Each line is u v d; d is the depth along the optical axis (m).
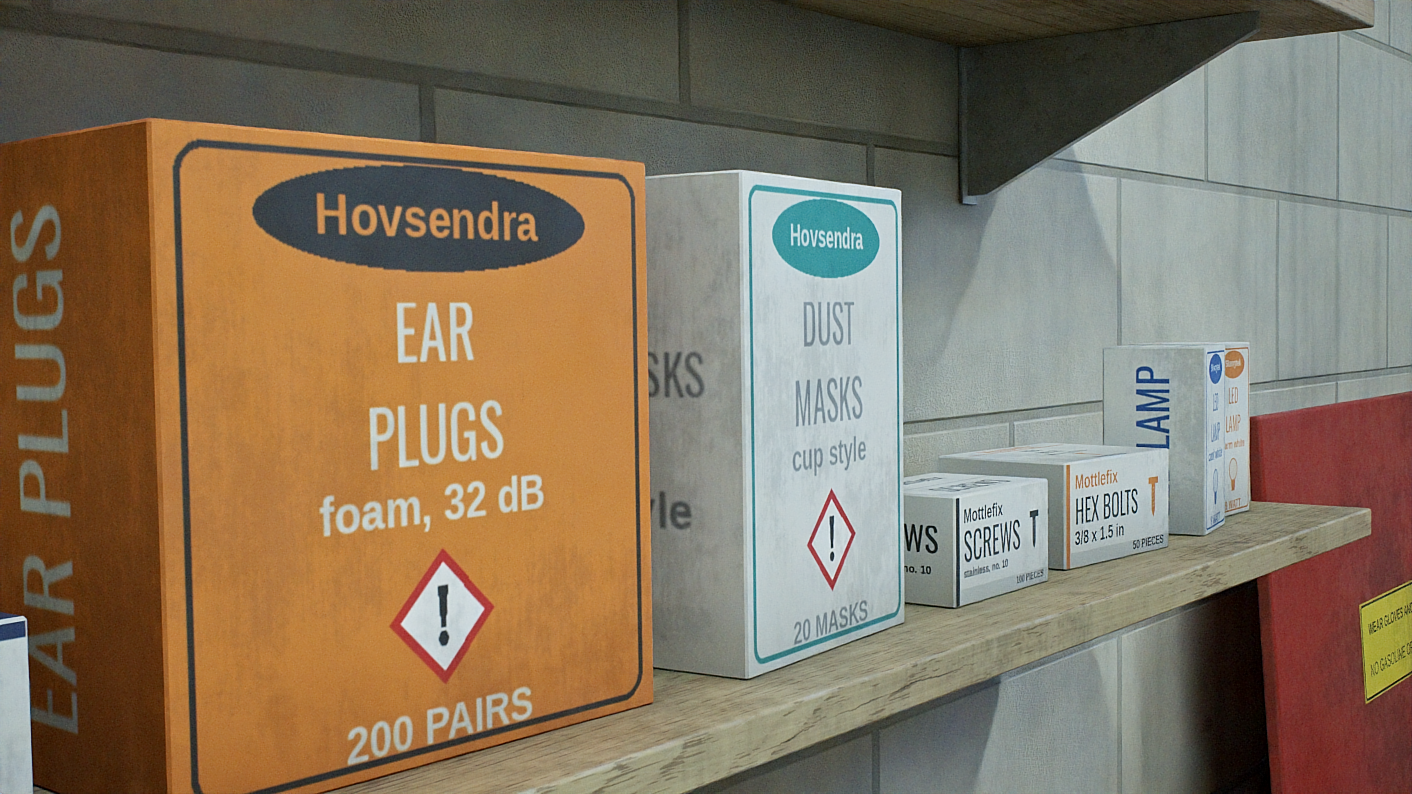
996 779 1.288
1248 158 1.691
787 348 0.668
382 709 0.515
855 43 1.109
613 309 0.589
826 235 0.693
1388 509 1.746
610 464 0.590
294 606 0.490
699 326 0.650
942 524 0.798
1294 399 1.817
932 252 1.194
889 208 0.742
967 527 0.804
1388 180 2.079
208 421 0.467
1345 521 1.127
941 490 0.821
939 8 1.061
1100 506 0.934
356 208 0.503
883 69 1.137
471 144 0.833
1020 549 0.848
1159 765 1.542
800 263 0.675
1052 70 1.178
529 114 0.865
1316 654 1.545
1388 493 1.749
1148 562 0.936
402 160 0.516
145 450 0.459
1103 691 1.441
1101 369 1.424
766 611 0.657
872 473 0.732
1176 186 1.545
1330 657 1.576
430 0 0.809
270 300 0.481
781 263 0.662
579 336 0.576
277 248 0.482
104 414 0.473
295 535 0.489
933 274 1.196
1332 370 1.919
